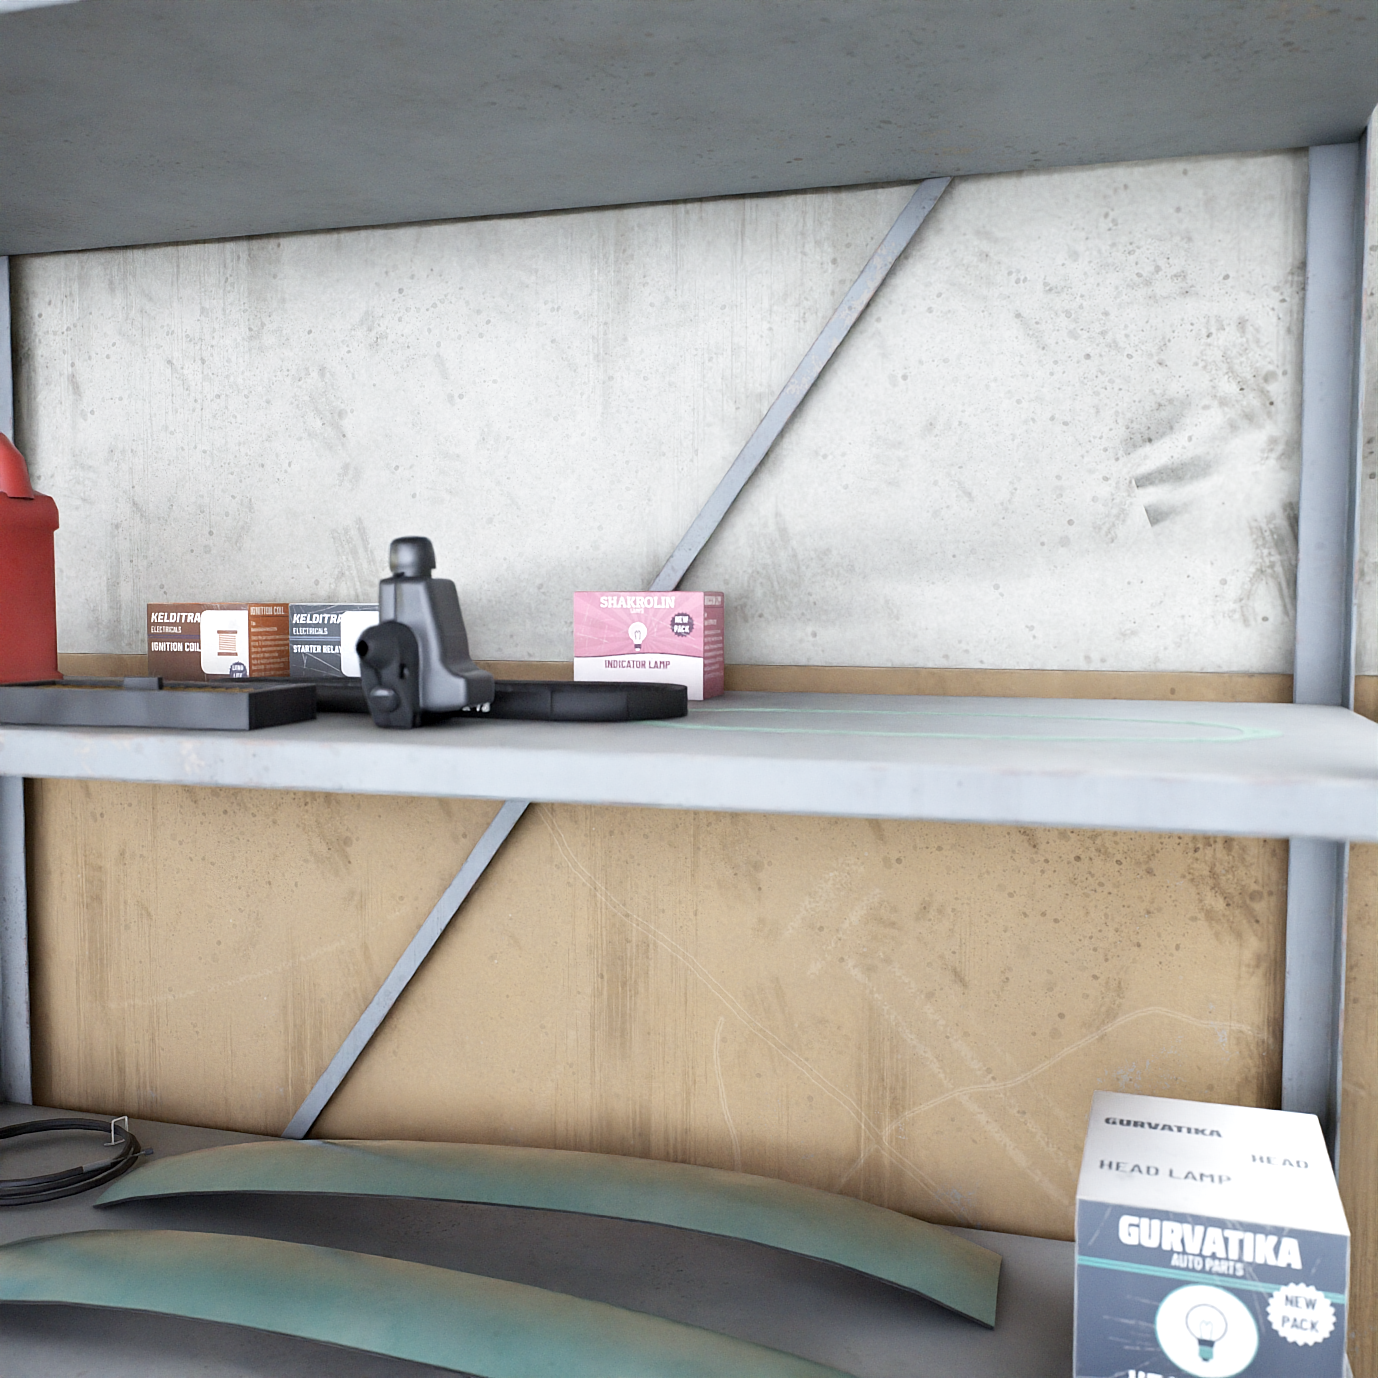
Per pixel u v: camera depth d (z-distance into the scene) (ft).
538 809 3.995
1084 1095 3.597
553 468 3.920
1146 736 2.533
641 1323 2.877
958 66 2.758
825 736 2.519
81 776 2.551
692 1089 3.909
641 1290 3.294
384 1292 2.911
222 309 4.200
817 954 3.781
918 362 3.610
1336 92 2.895
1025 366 3.533
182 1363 2.977
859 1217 3.374
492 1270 3.390
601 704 2.751
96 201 3.720
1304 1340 2.475
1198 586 3.444
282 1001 4.281
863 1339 3.079
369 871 4.166
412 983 4.146
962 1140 3.696
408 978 4.077
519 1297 2.935
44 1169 3.978
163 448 4.289
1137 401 3.460
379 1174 3.564
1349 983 3.397
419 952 4.061
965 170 3.432
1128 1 2.455
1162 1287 2.549
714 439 3.780
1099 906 3.558
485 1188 3.457
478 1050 4.096
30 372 4.415
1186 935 3.501
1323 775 1.985
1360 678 3.350
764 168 3.420
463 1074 4.115
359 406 4.085
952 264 3.571
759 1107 3.854
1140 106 2.981
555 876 3.992
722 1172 3.571
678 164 3.389
